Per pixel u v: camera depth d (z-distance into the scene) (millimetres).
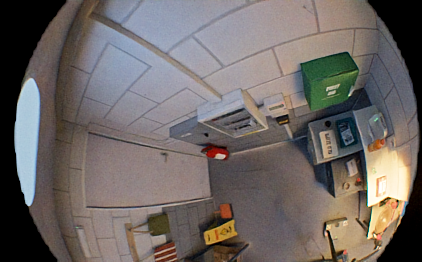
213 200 2516
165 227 1482
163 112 938
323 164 1683
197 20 372
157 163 1813
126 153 1467
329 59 492
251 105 854
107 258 767
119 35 319
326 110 1110
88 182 990
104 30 274
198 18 365
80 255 509
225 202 2383
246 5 324
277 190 1975
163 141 1646
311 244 1436
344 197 1378
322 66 512
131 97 719
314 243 1415
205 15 356
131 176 1446
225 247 1964
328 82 518
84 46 313
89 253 597
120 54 431
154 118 1001
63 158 779
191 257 1611
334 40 398
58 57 227
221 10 342
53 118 512
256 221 2018
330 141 1077
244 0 304
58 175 686
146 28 360
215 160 2677
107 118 880
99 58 407
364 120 646
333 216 1395
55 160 691
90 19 203
